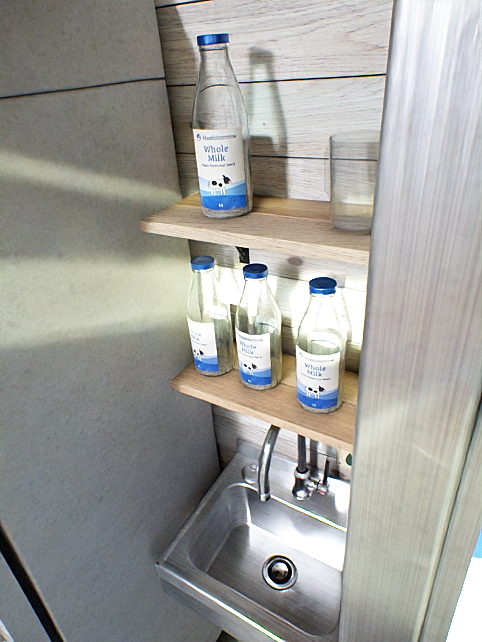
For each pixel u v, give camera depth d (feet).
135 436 3.101
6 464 2.248
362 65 2.172
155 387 3.180
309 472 3.619
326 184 2.544
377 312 0.475
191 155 2.921
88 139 2.257
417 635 0.721
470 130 0.355
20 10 1.855
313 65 2.284
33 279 2.153
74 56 2.100
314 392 2.654
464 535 0.564
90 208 2.355
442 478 0.538
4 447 2.216
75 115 2.166
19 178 1.989
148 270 2.850
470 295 0.416
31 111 1.975
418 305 0.447
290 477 3.900
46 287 2.224
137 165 2.579
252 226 2.302
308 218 2.346
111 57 2.277
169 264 3.021
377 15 2.050
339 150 2.417
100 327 2.595
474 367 0.449
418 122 0.371
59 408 2.461
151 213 2.764
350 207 2.443
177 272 3.117
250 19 2.336
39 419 2.361
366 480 0.607
